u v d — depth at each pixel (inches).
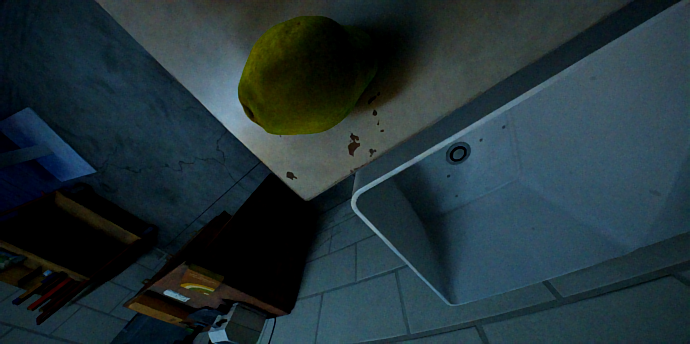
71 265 51.80
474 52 4.37
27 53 32.20
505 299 16.34
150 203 57.75
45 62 33.29
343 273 32.68
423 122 5.45
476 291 17.21
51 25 29.64
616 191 11.62
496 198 22.76
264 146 6.02
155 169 49.38
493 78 4.68
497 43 4.22
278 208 44.72
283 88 2.38
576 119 11.75
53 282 41.21
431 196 24.73
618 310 11.44
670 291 10.43
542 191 19.41
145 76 35.33
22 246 45.37
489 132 19.37
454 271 19.89
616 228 13.05
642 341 9.89
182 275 24.75
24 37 30.55
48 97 37.60
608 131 10.19
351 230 41.22
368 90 4.99
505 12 3.87
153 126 41.81
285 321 31.85
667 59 6.44
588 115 10.83
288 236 42.58
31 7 27.90
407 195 24.69
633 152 9.45
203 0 3.85
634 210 11.03
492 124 18.85
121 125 41.71
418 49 4.39
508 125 18.84
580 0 3.63
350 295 28.06
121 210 60.64
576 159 13.46
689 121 6.73
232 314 27.02
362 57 2.95
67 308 47.10
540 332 13.29
